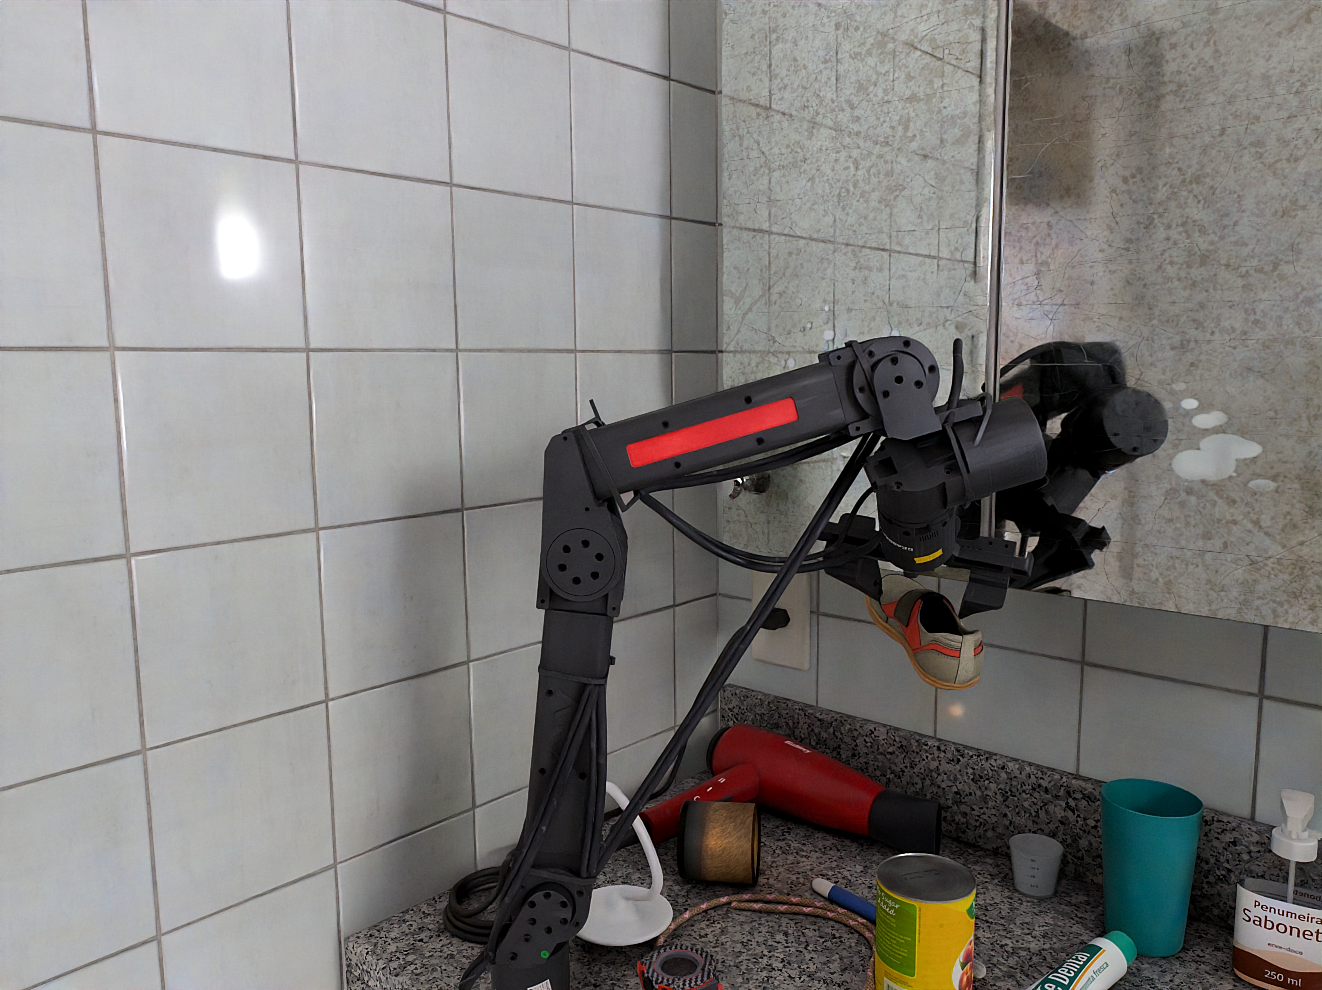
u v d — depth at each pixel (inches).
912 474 27.91
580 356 42.36
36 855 28.55
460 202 37.30
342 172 33.74
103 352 28.79
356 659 35.64
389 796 37.13
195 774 31.73
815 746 46.34
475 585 39.26
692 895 37.81
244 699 32.71
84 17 27.79
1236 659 34.87
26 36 26.76
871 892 37.91
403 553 36.72
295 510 33.48
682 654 48.88
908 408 27.14
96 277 28.48
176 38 29.53
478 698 39.83
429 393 36.98
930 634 31.94
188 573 31.05
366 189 34.44
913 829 39.61
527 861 28.91
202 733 31.86
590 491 27.36
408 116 35.41
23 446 27.49
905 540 29.59
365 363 34.95
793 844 41.75
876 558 31.84
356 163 34.08
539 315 40.53
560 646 28.59
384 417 35.68
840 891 37.04
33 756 28.29
